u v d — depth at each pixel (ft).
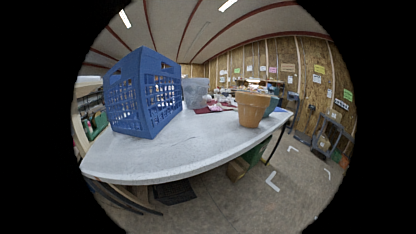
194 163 0.492
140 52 0.334
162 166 0.424
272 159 3.180
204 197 1.844
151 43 5.722
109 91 0.397
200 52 12.722
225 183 2.375
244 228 0.680
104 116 0.611
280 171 2.404
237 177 2.158
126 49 3.746
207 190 2.102
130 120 0.573
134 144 0.545
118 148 0.413
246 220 0.945
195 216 1.162
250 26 4.053
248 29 4.666
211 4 1.728
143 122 0.585
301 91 4.433
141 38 3.652
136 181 0.260
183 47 9.727
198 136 0.794
